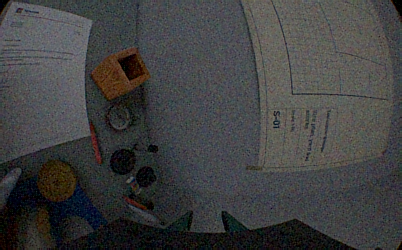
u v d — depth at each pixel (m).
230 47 0.217
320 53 0.138
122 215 0.218
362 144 0.127
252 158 0.275
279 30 0.160
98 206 0.164
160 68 0.292
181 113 0.310
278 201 0.263
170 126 0.336
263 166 0.269
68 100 0.125
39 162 0.069
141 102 0.322
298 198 0.245
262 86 0.217
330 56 0.127
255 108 0.240
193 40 0.238
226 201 0.313
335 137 0.172
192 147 0.330
